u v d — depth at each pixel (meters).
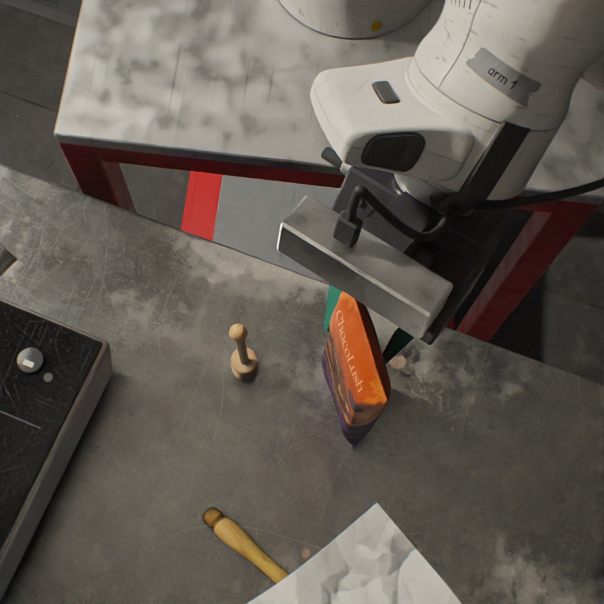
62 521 0.711
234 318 0.761
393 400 0.744
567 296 1.724
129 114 0.779
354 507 0.719
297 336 0.758
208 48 0.799
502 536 0.715
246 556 0.694
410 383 0.748
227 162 0.789
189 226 1.513
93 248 0.776
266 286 0.770
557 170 0.773
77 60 0.793
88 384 0.683
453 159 0.499
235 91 0.788
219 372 0.748
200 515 0.715
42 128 1.799
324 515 0.717
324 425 0.737
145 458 0.726
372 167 0.498
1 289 0.764
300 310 0.764
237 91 0.788
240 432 0.734
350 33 0.800
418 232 0.478
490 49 0.471
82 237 0.778
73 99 0.782
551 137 0.512
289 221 0.486
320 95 0.511
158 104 0.783
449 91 0.488
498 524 0.718
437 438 0.736
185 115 0.780
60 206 0.786
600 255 1.749
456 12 0.479
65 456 0.694
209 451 0.729
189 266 0.773
